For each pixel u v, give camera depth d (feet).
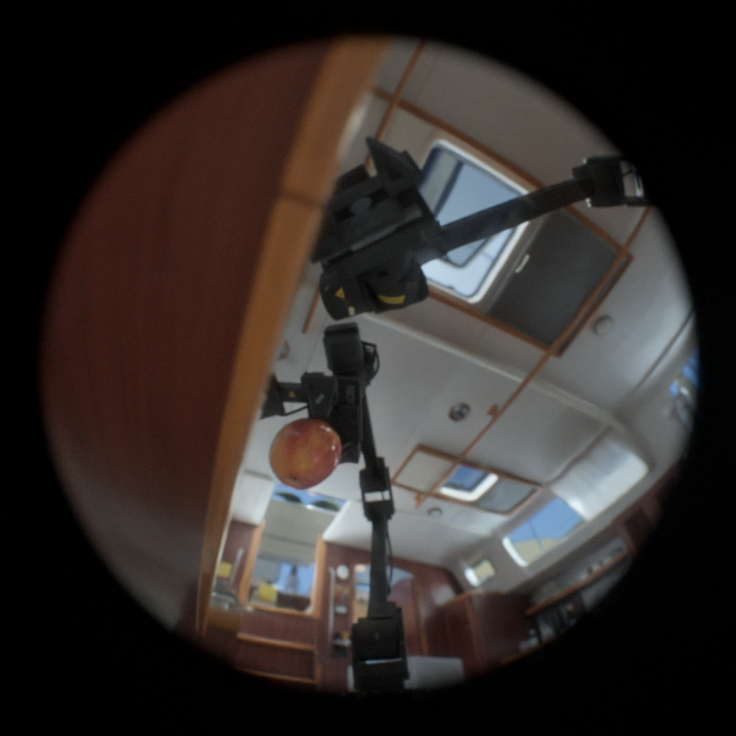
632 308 4.885
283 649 5.949
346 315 1.117
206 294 0.368
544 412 6.175
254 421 0.495
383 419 6.296
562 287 4.761
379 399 6.002
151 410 0.471
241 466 0.555
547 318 4.988
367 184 0.831
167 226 0.321
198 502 0.614
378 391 5.892
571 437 6.528
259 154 0.288
